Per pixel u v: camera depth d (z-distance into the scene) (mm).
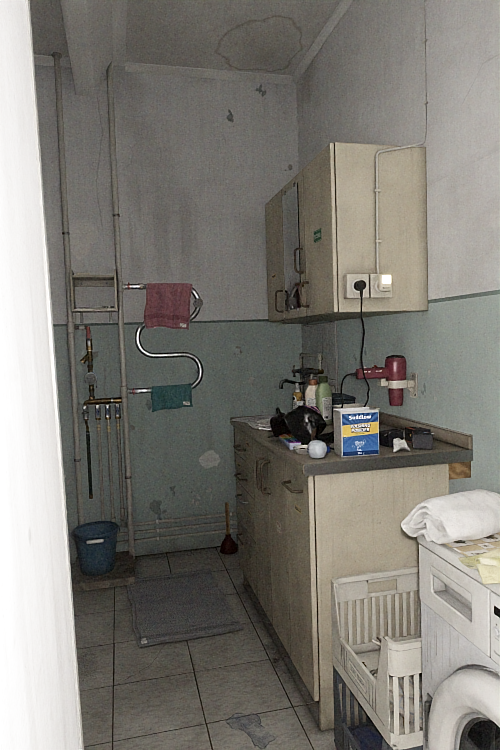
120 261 3159
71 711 739
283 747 1736
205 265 3358
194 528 3422
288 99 3425
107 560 2998
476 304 1813
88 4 2332
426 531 1130
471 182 1811
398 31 2215
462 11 1816
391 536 1824
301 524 1837
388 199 2031
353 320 2760
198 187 3325
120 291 3157
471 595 1012
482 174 1756
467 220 1840
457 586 1052
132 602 2728
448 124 1919
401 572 1756
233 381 3433
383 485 1808
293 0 2638
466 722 1034
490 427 1773
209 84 3310
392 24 2258
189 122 3293
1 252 477
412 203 2054
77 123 3149
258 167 3403
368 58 2477
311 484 1751
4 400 450
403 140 2216
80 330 3208
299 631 1913
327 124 2974
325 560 1774
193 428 3390
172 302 3235
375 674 1552
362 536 1800
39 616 544
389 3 2274
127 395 3202
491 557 982
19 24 672
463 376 1899
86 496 3262
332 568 1781
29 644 484
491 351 1751
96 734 1821
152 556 3332
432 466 1846
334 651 1684
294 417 2022
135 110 3219
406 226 2053
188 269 3335
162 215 3284
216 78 3313
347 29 2676
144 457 3330
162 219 3285
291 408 3529
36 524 563
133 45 2989
